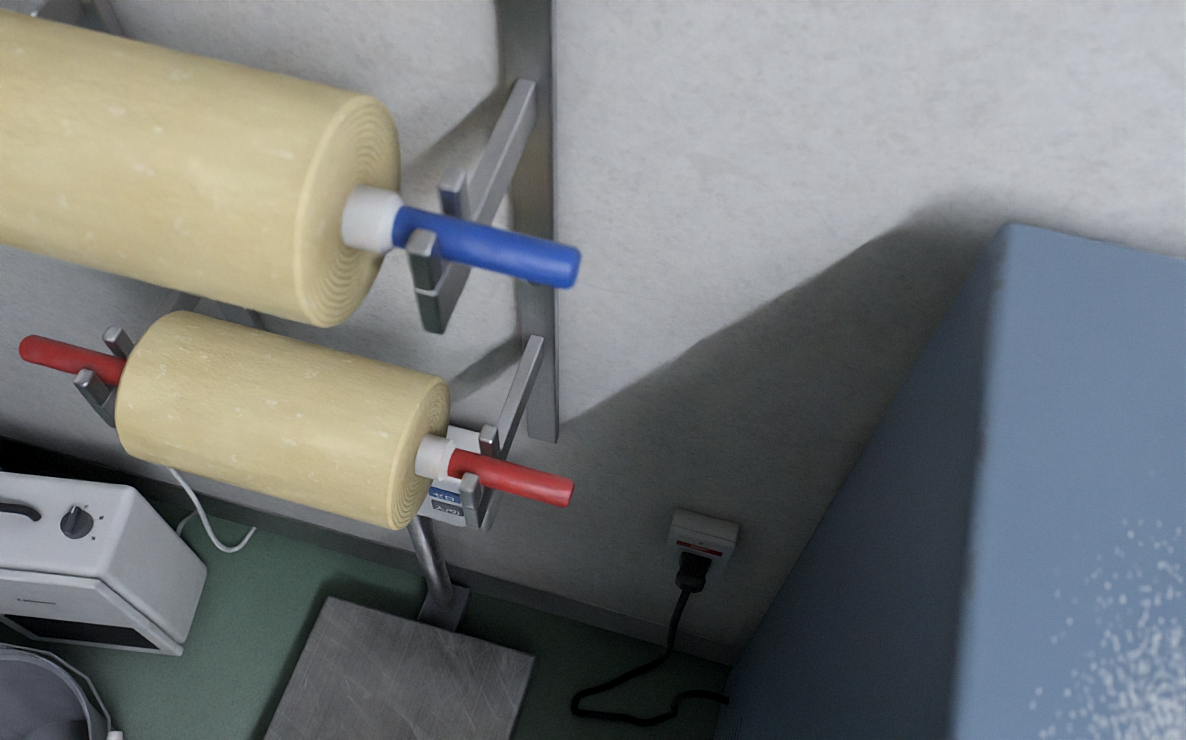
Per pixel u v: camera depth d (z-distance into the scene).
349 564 1.570
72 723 1.437
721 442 0.922
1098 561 0.429
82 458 1.543
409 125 0.670
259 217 0.450
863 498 0.705
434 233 0.472
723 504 1.035
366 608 1.449
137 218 0.464
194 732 1.439
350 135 0.473
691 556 1.091
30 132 0.462
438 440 0.736
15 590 1.253
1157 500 0.444
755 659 1.102
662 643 1.504
